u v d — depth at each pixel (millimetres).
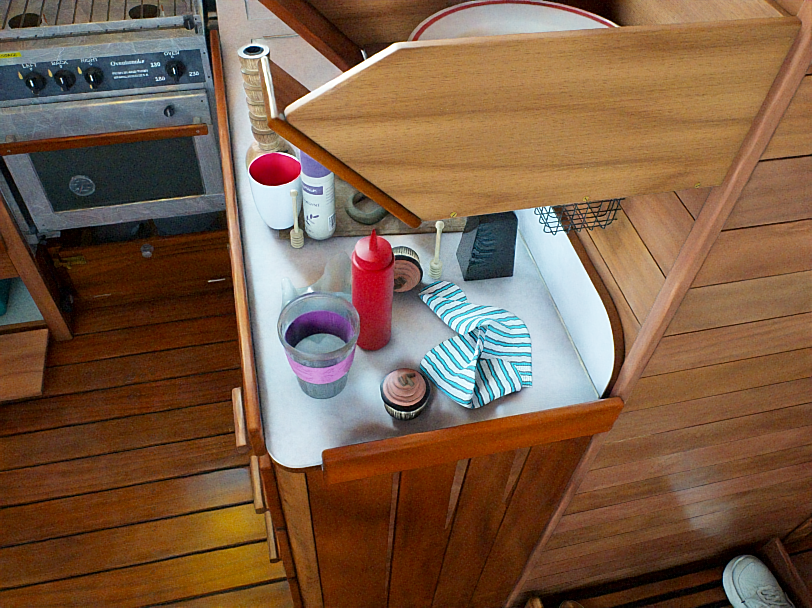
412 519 1090
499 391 929
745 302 808
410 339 991
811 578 1722
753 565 1628
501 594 1551
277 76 521
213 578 1657
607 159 583
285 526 1111
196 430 1911
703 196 678
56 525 1719
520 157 560
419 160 538
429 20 711
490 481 1044
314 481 912
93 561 1667
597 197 617
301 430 888
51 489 1779
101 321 2138
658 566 1677
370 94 483
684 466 1183
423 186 560
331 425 895
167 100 1561
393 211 568
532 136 545
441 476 990
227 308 2195
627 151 581
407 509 1054
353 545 1118
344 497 971
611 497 1218
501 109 518
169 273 2102
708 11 616
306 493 930
